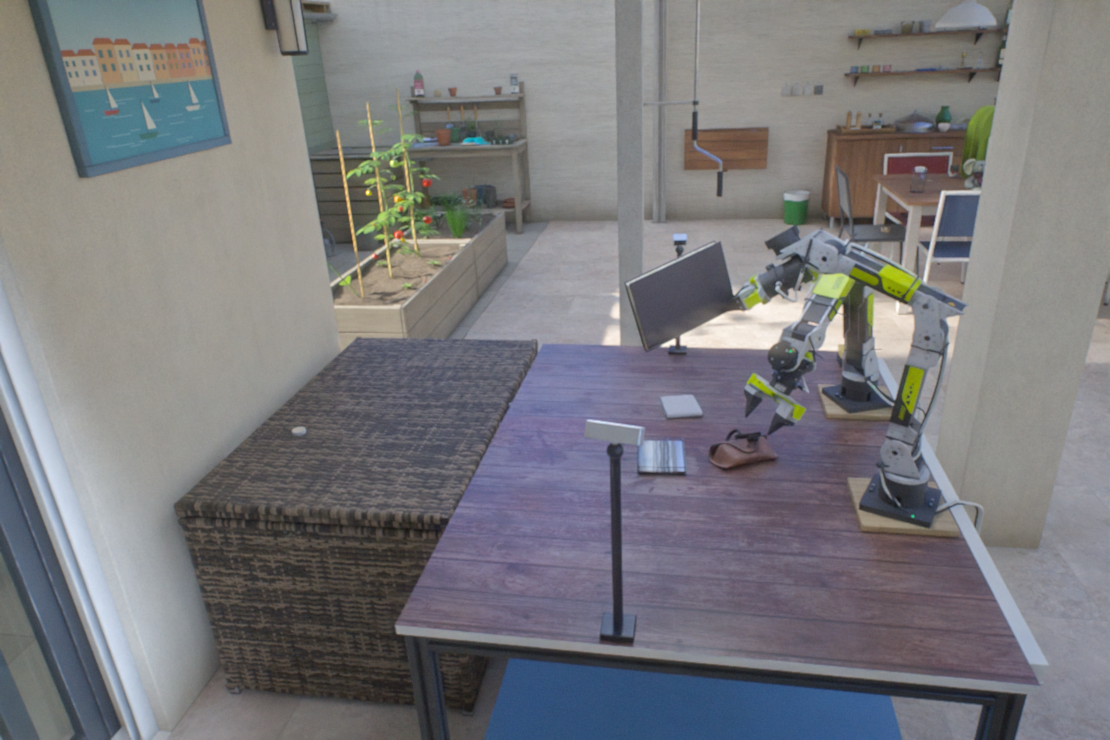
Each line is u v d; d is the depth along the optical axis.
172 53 2.068
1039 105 2.171
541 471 1.854
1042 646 2.308
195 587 2.250
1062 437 2.552
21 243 1.636
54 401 1.745
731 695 1.898
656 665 1.330
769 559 1.508
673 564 1.507
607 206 7.886
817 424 2.013
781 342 1.770
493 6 7.286
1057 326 2.409
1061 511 2.933
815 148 7.355
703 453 1.900
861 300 1.921
